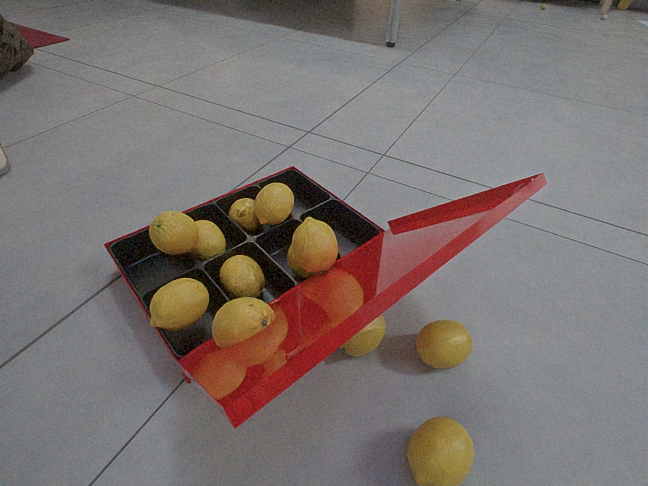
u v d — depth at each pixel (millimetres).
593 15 2246
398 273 339
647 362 534
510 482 417
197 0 2124
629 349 549
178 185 805
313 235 503
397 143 981
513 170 905
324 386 490
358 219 671
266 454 428
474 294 614
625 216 787
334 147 953
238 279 541
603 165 939
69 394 469
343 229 716
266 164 880
